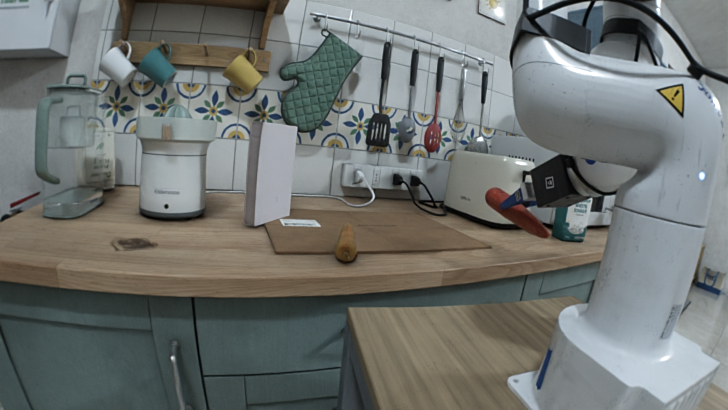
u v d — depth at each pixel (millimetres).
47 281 281
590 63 183
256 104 913
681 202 152
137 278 334
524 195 478
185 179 557
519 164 834
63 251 328
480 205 882
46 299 297
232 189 934
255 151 576
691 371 140
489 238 737
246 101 899
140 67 686
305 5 903
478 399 237
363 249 548
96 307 331
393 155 1115
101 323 336
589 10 269
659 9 256
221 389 422
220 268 400
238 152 921
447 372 275
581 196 423
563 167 415
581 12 1242
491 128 1258
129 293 332
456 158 993
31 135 644
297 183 1009
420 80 1101
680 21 2046
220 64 834
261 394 449
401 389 248
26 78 601
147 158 527
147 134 503
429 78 1113
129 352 363
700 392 138
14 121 607
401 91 1082
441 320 376
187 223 562
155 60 694
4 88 570
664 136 157
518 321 380
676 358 159
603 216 1028
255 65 873
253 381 440
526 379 255
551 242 757
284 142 648
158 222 537
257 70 880
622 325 178
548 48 198
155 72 703
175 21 765
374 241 602
